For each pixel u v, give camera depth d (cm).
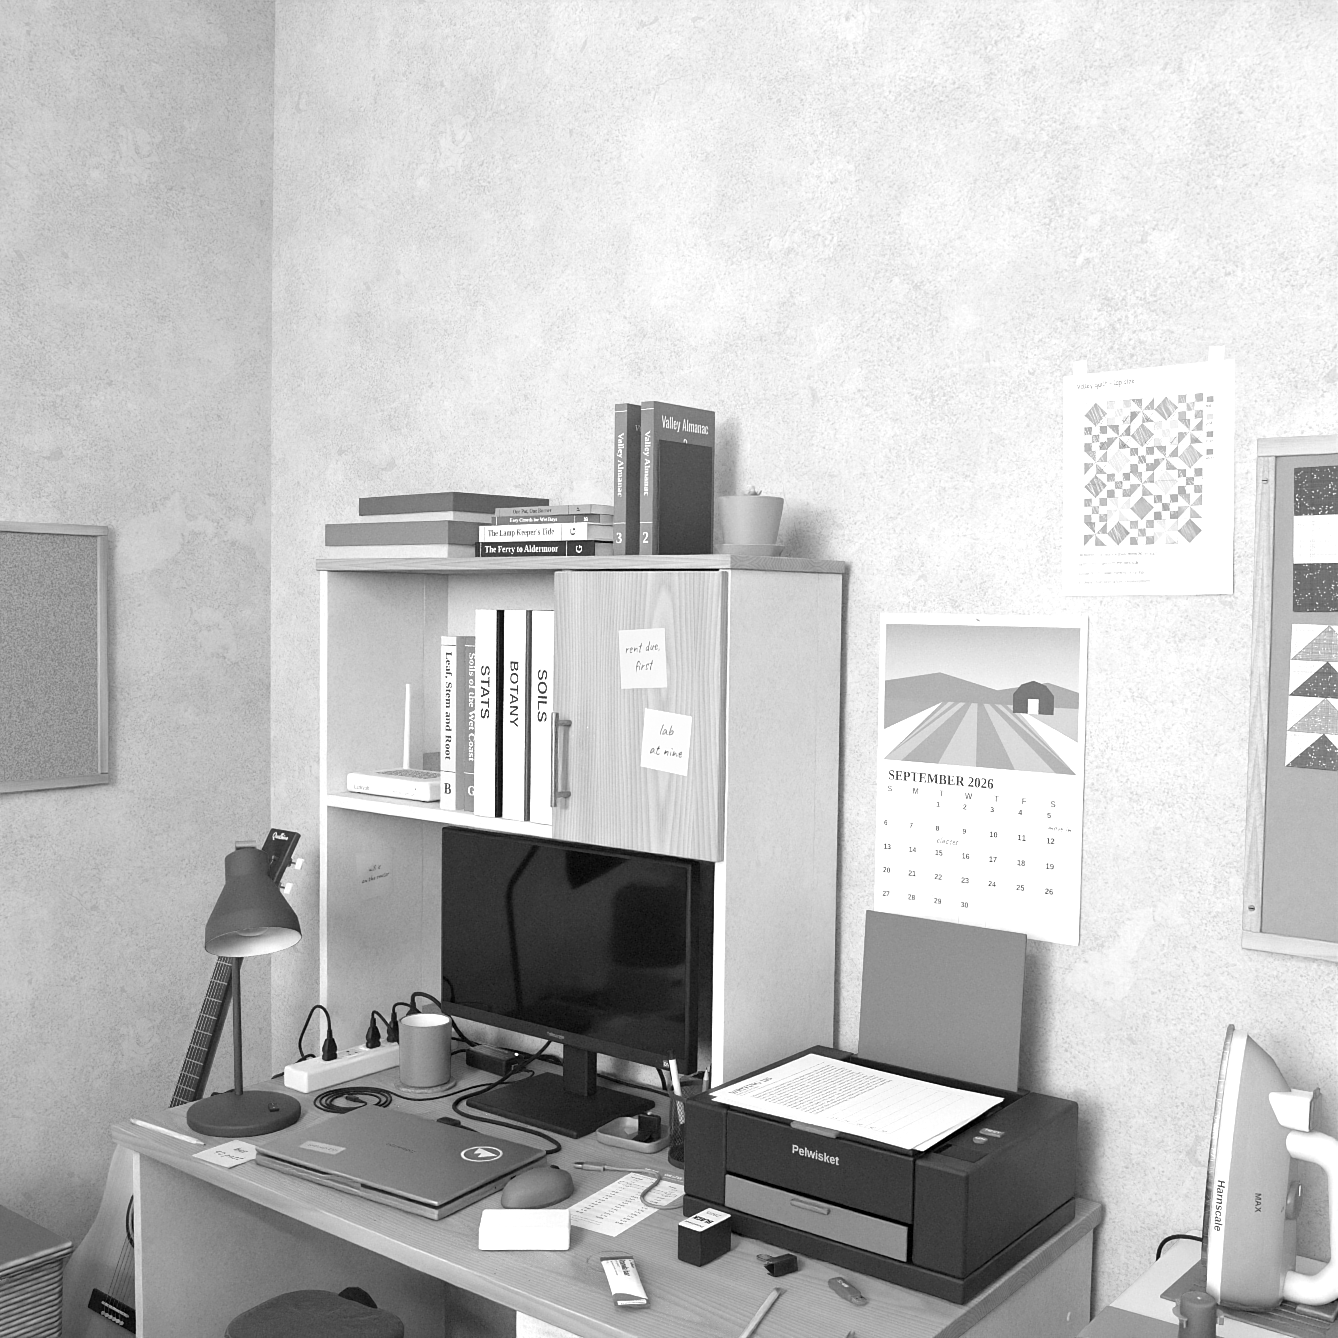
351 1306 223.1
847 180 210.1
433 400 262.2
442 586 255.9
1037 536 194.3
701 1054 230.3
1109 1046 190.2
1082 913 192.0
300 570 285.8
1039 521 194.1
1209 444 180.2
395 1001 251.1
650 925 210.2
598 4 236.9
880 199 207.0
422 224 262.8
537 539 215.3
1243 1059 161.4
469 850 231.8
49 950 257.6
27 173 248.7
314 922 286.3
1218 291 179.1
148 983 273.3
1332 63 170.2
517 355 249.7
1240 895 179.6
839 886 214.3
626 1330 154.6
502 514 221.7
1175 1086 185.1
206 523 279.4
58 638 255.6
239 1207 227.5
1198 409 180.9
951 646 201.9
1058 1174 178.8
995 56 195.8
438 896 257.9
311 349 282.1
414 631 251.3
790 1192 184.3
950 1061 192.0
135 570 268.1
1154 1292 164.1
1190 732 182.8
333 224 277.3
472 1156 196.0
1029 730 195.3
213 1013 253.6
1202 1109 183.1
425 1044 228.7
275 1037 294.8
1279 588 173.9
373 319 271.2
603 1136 207.9
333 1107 221.0
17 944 252.9
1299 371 173.7
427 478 263.7
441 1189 184.8
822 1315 158.4
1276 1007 177.3
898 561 207.0
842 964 214.3
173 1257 218.5
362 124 271.7
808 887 206.0
